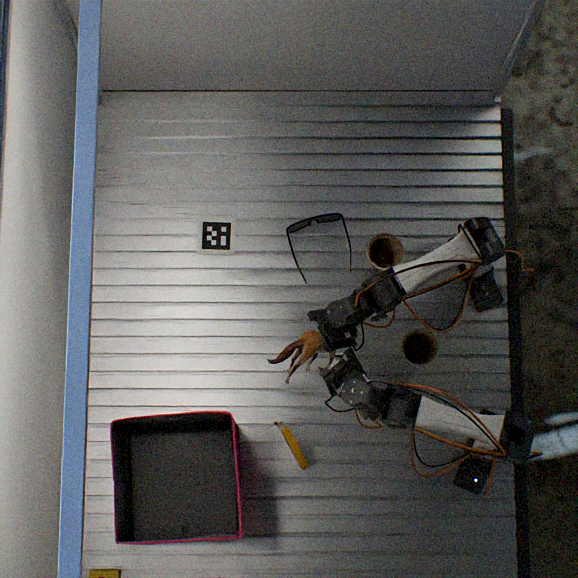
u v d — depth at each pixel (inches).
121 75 117.86
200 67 115.82
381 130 120.52
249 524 112.64
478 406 114.74
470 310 116.64
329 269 118.11
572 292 145.40
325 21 105.54
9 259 84.30
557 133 149.58
